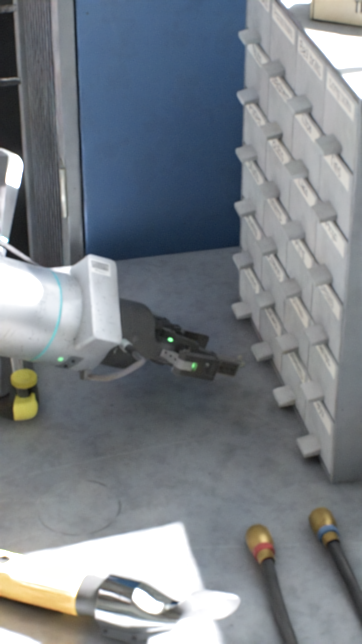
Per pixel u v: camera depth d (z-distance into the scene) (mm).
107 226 1860
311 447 1483
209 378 1538
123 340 1489
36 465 1483
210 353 1553
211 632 1283
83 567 1354
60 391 1594
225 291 1772
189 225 1888
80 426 1540
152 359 1549
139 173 1828
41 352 1441
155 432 1531
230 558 1365
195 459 1492
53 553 1371
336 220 1331
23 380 1559
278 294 1570
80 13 1693
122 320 1491
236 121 1820
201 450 1505
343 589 1330
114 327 1442
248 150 1594
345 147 1278
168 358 1520
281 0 1420
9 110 3144
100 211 1845
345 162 1291
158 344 1519
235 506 1429
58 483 1459
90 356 1469
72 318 1438
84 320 1439
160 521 1410
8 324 1398
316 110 1349
